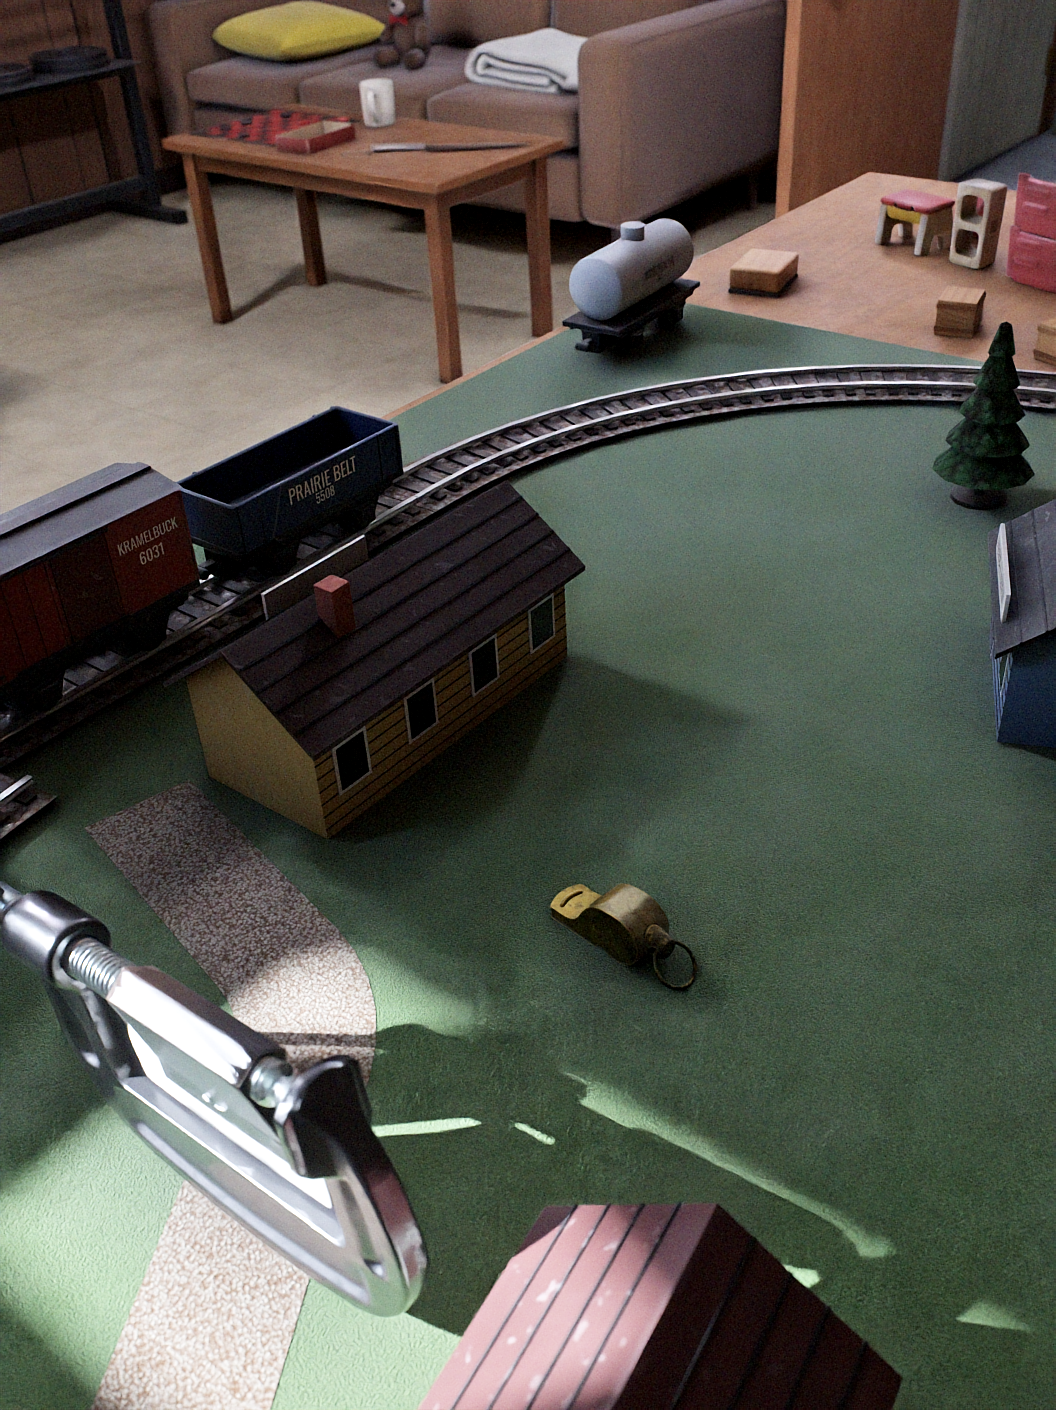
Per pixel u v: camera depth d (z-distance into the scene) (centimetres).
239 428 294.5
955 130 418.0
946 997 53.4
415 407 105.2
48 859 62.8
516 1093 50.5
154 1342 43.1
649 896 55.4
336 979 55.7
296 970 56.2
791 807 63.4
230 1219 46.6
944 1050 51.2
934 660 73.0
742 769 65.9
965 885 58.5
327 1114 36.3
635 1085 50.6
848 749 66.8
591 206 357.3
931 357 108.7
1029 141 469.8
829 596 78.9
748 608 78.3
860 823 62.2
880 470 92.3
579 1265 36.2
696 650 74.9
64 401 312.3
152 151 455.6
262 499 77.1
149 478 72.2
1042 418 98.1
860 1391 34.2
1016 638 63.1
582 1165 47.8
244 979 55.9
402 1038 52.9
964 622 75.9
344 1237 39.6
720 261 131.9
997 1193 46.1
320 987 55.3
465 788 65.7
